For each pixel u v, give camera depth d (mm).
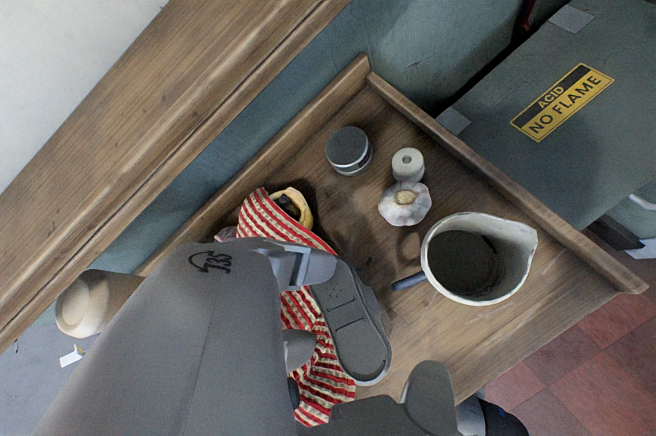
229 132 332
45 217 198
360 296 233
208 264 66
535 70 452
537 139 429
